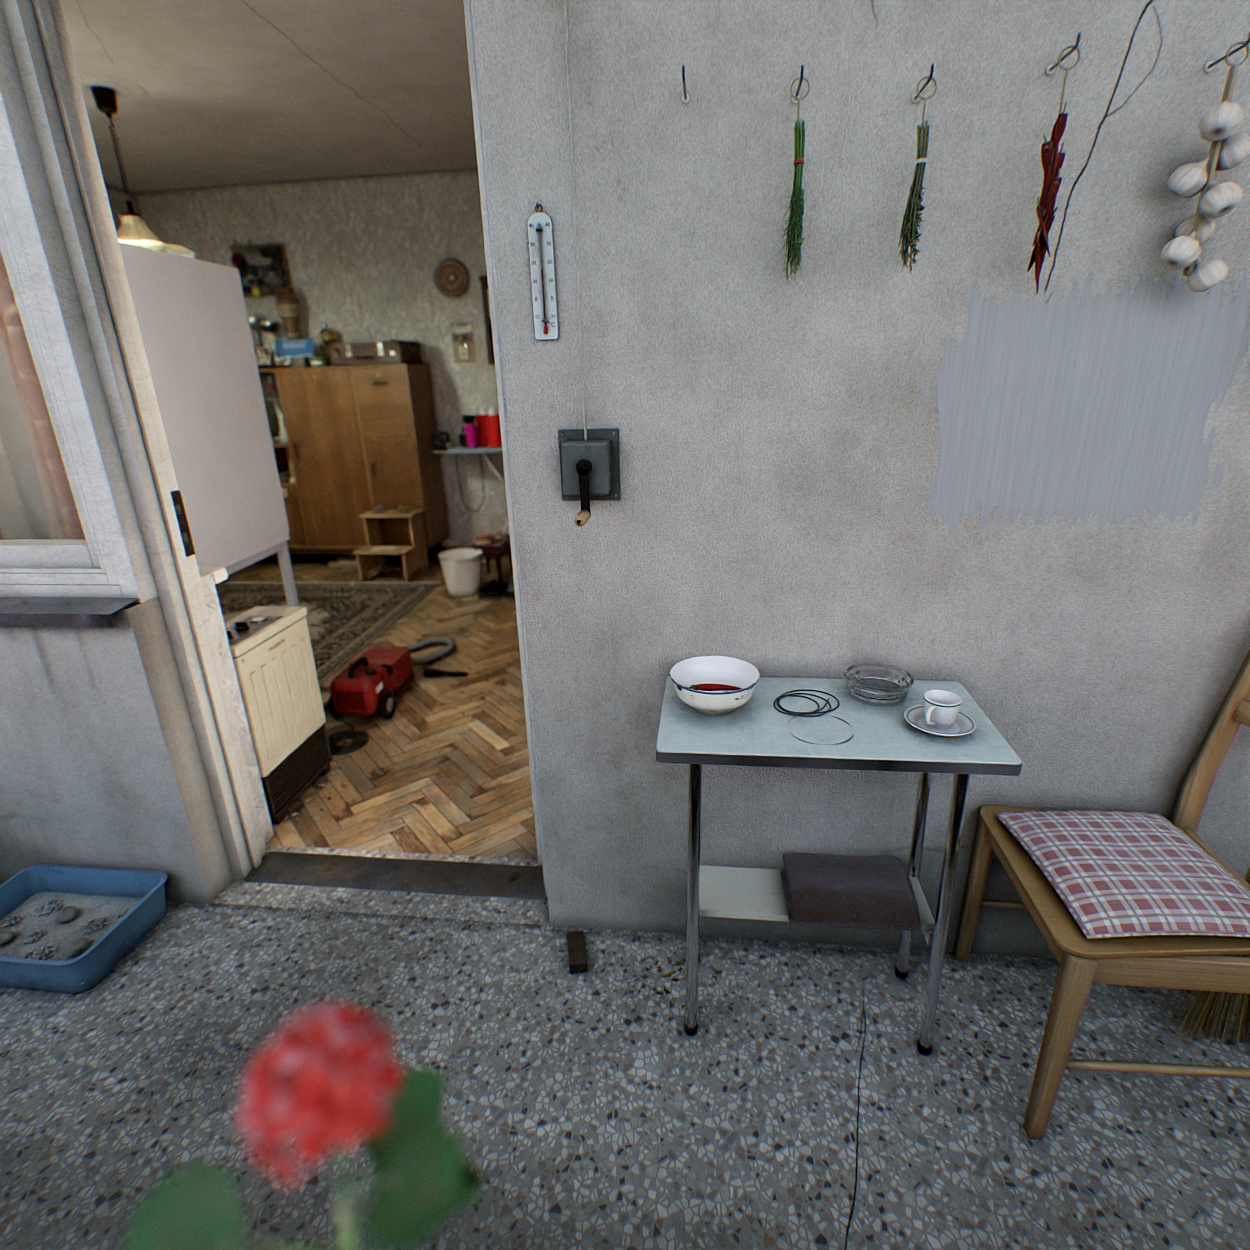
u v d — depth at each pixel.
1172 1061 1.409
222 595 4.657
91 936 1.775
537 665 1.557
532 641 1.539
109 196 4.742
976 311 1.223
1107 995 1.558
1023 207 1.164
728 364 1.300
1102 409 1.251
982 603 1.394
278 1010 1.587
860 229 1.203
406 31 2.751
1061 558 1.347
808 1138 1.290
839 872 1.451
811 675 1.489
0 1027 1.567
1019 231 1.176
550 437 1.384
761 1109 1.343
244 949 1.760
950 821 1.259
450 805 2.322
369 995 1.618
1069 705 1.444
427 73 3.143
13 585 1.703
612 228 1.247
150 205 4.953
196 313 2.497
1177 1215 1.157
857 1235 1.145
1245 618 1.344
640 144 1.199
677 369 1.314
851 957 1.679
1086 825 1.389
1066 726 1.460
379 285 4.952
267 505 2.924
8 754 1.827
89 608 1.627
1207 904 1.184
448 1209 0.208
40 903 1.886
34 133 1.400
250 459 2.809
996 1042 1.459
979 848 1.538
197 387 2.500
